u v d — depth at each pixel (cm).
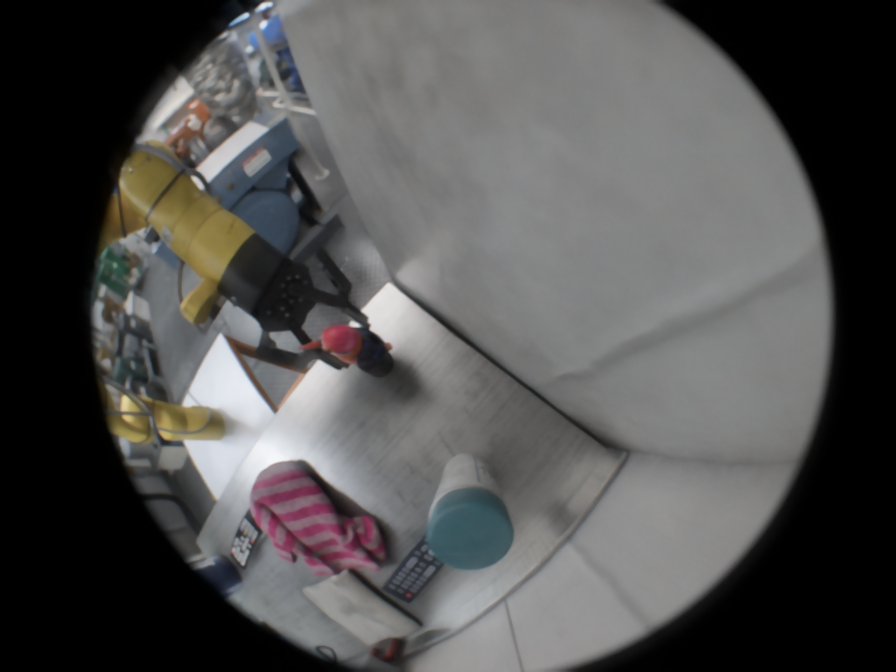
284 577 23.0
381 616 20.5
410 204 17.9
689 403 12.1
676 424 14.9
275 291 22.4
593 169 7.2
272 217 107.0
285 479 28.5
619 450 29.4
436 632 19.1
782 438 5.9
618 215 7.9
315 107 13.8
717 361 8.4
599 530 21.1
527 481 31.7
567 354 20.0
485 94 7.2
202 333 17.5
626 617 7.7
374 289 139.6
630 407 18.8
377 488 31.3
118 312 95.1
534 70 5.4
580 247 10.6
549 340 20.3
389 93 9.5
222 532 24.3
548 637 10.5
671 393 13.0
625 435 24.9
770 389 6.0
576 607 12.6
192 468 95.2
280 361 22.7
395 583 23.5
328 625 19.2
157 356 122.6
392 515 29.8
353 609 21.5
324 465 32.1
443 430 34.5
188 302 14.1
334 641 17.1
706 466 14.4
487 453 33.3
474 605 22.0
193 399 50.3
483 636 15.3
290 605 20.0
